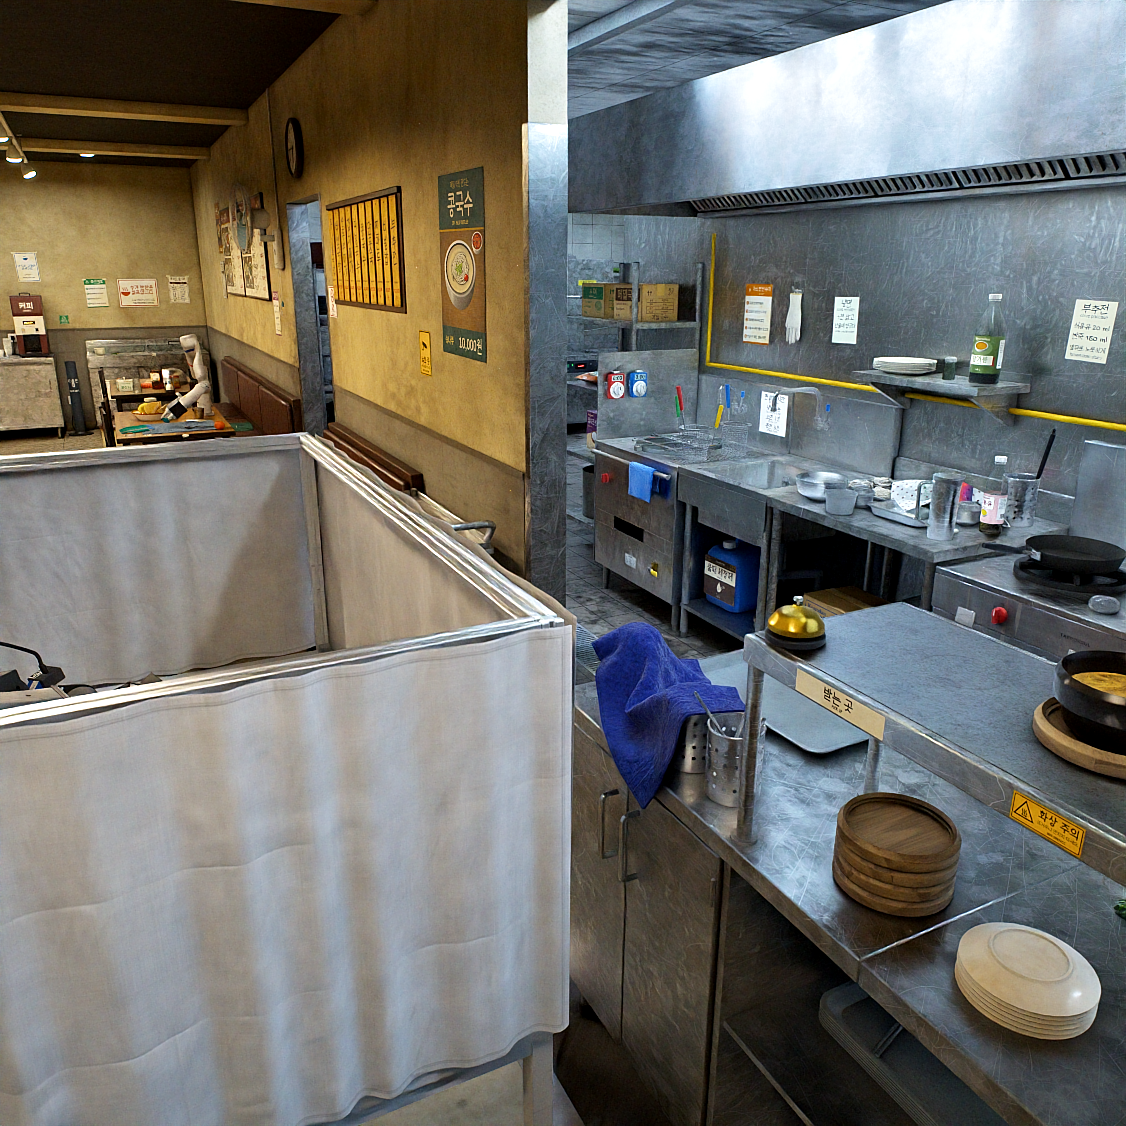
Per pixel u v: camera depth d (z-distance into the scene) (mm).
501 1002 1135
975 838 1432
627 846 1743
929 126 2505
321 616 2364
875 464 3957
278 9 3862
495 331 2881
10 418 9294
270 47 4523
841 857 1306
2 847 821
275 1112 1021
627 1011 1844
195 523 2190
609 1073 2011
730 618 4165
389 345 3953
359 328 4367
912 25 2509
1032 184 3056
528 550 2873
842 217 4000
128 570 2152
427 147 3206
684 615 4362
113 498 2091
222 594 2270
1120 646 2401
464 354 3145
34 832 830
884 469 3914
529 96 2462
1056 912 1266
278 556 2302
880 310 3878
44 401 9389
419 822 1026
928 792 1559
